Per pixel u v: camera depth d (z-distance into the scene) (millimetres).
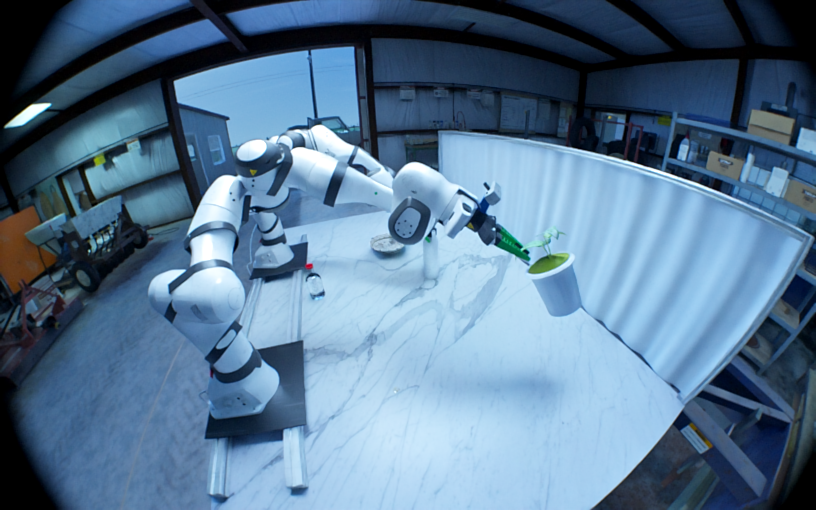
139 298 2049
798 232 180
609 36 3358
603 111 5556
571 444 454
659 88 3773
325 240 1455
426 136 5595
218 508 311
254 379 507
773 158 1892
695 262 447
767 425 416
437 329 829
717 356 386
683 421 569
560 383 609
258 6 2183
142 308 1899
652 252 569
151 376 1238
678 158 1475
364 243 1399
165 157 3810
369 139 5171
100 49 1404
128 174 3553
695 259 446
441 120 5486
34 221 2011
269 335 799
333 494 391
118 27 1287
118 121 2926
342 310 921
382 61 4423
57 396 767
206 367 1406
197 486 732
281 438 492
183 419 1034
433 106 5254
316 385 639
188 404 1130
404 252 1295
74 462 490
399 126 5304
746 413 442
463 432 521
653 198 538
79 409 789
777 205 1170
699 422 514
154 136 3495
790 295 1106
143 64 2413
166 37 2073
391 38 4212
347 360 721
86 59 1341
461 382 648
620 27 2865
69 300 1578
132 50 1888
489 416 552
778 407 358
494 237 485
